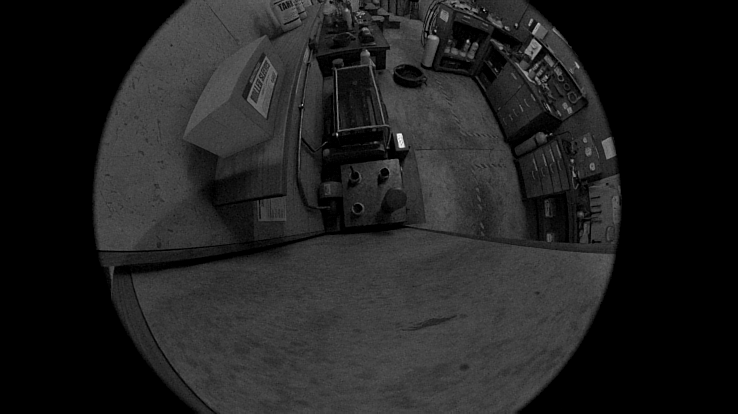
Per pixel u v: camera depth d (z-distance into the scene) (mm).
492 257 133
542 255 75
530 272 65
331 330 70
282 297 111
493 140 1479
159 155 92
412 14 2138
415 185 926
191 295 70
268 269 197
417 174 933
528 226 1267
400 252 268
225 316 63
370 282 145
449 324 58
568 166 477
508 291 61
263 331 60
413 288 116
